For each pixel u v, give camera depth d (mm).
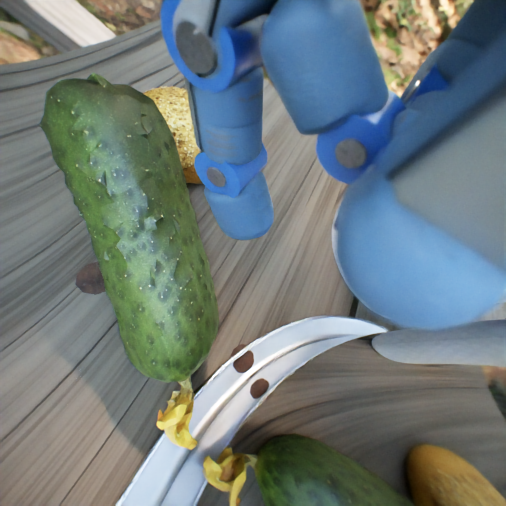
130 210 120
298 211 255
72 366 143
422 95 66
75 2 1052
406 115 58
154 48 246
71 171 119
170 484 143
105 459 139
